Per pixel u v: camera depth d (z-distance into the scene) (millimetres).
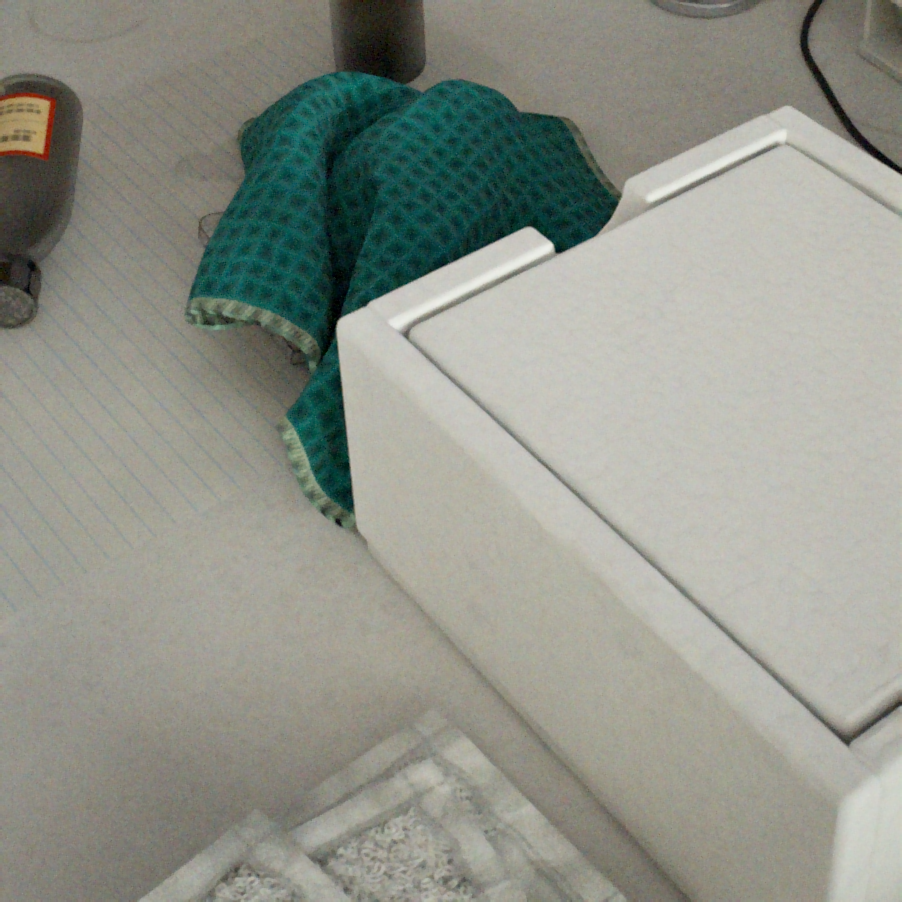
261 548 547
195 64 765
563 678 459
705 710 404
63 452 581
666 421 464
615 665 433
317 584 535
